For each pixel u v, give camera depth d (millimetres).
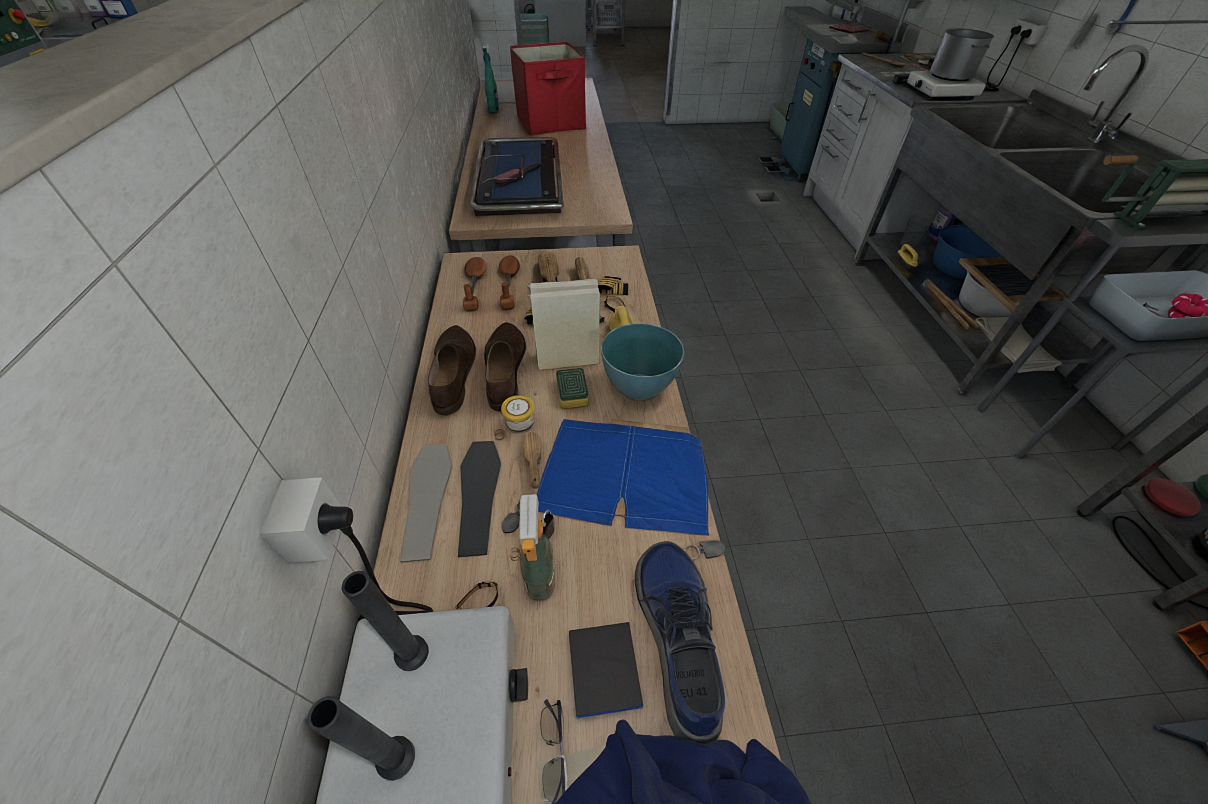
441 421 1128
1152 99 2092
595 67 6192
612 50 6751
